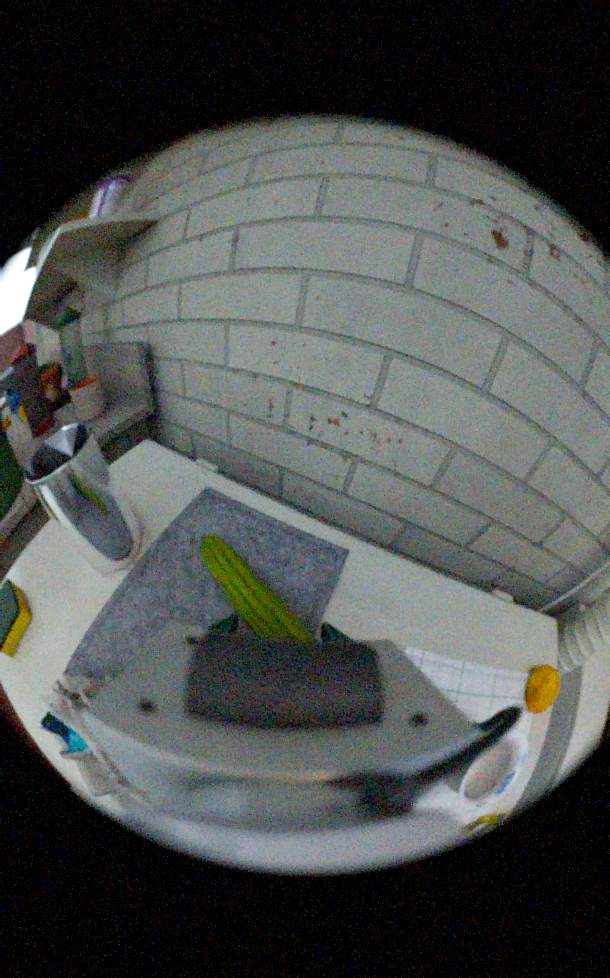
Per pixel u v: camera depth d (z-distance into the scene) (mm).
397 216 106
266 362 285
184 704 51
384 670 89
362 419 285
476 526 300
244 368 304
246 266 198
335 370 258
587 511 181
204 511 278
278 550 259
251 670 62
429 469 285
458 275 130
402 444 282
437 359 200
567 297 69
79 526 142
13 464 170
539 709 100
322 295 202
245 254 186
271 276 202
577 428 147
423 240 118
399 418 263
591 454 146
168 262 207
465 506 291
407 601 240
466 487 274
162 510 273
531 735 84
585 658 121
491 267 104
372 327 208
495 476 244
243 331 265
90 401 316
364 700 58
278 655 70
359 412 281
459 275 129
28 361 176
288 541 269
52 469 142
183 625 109
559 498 204
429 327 182
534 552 269
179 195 101
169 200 106
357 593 241
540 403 164
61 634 124
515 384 171
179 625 107
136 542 221
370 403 267
